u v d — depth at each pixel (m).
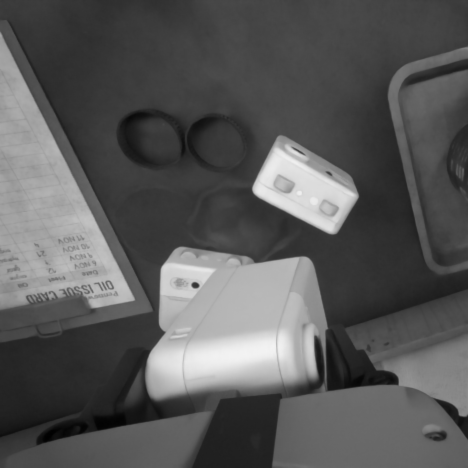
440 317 0.558
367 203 0.512
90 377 0.541
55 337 0.507
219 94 0.425
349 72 0.441
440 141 0.492
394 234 0.539
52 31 0.375
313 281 0.209
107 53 0.390
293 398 0.097
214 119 0.434
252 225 0.494
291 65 0.427
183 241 0.486
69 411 0.558
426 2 0.426
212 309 0.165
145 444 0.081
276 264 0.204
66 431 0.107
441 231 0.547
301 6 0.405
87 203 0.443
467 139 0.448
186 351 0.140
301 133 0.459
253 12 0.399
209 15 0.393
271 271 0.196
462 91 0.471
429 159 0.499
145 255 0.484
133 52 0.394
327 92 0.445
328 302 0.565
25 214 0.434
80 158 0.425
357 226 0.523
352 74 0.442
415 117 0.473
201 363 0.137
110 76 0.399
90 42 0.384
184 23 0.392
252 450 0.076
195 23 0.394
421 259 0.565
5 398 0.530
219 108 0.431
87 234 0.456
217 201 0.473
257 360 0.138
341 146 0.474
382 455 0.080
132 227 0.467
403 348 0.528
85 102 0.404
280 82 0.432
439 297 0.600
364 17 0.421
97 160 0.429
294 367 0.142
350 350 0.148
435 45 0.447
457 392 0.461
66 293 0.481
